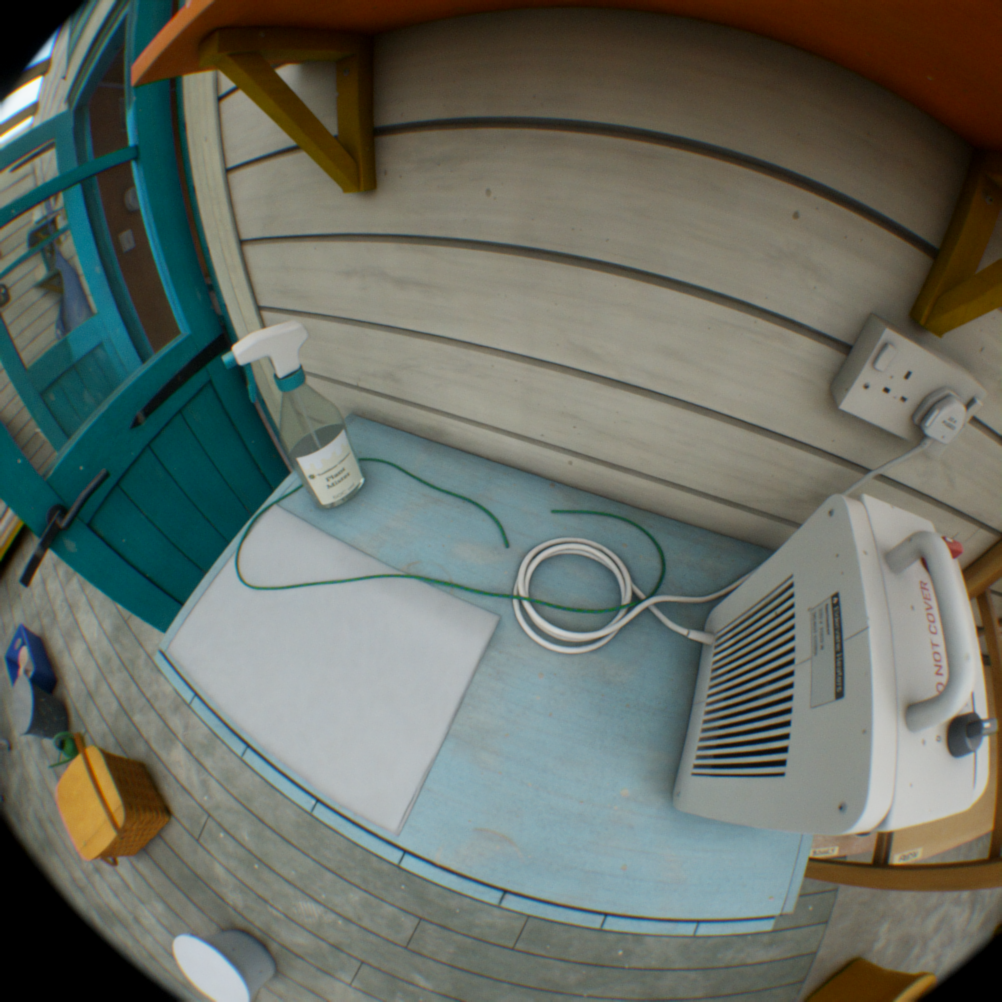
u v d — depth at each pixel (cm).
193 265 42.4
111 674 68.9
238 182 31.7
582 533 46.5
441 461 52.6
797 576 23.4
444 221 31.2
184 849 37.7
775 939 37.7
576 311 34.1
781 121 16.5
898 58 6.2
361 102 21.8
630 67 17.4
